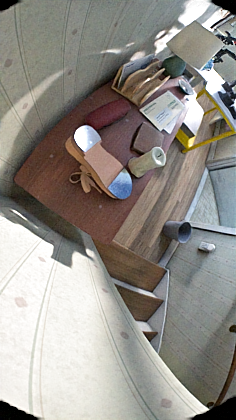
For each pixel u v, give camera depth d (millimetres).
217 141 1536
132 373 55
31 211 391
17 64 77
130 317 167
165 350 577
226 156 1231
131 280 1064
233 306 463
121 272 1033
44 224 371
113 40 157
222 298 574
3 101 114
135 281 1076
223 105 649
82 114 329
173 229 1190
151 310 926
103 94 344
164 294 1010
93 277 252
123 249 1032
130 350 91
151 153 269
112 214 363
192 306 727
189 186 1473
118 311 171
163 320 813
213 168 1514
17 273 117
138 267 1078
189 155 1476
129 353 85
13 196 367
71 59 150
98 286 225
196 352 402
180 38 179
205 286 756
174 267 1149
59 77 177
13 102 135
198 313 644
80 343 77
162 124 402
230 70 1210
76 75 212
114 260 1012
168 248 1367
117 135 362
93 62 207
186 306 768
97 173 288
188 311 721
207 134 1627
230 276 627
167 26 151
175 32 213
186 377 261
